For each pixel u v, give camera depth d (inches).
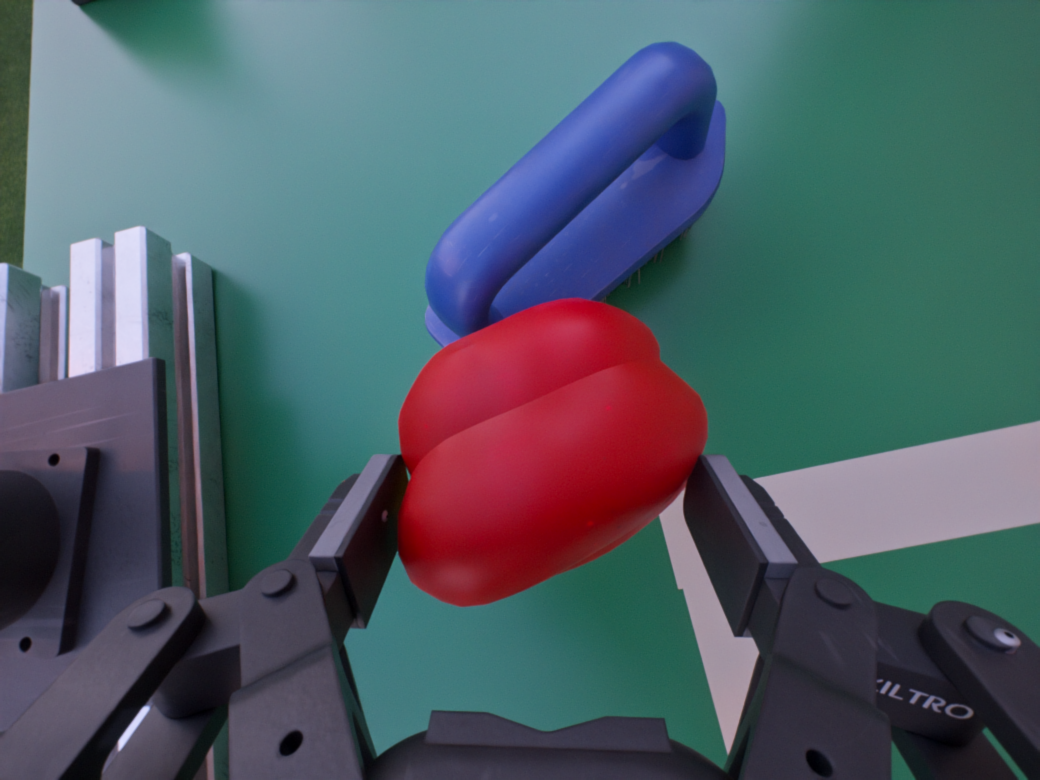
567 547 3.50
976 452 6.95
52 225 10.07
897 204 7.82
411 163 9.20
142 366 6.98
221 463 8.40
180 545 7.19
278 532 8.11
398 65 9.70
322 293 8.90
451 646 7.39
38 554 6.11
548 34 9.37
